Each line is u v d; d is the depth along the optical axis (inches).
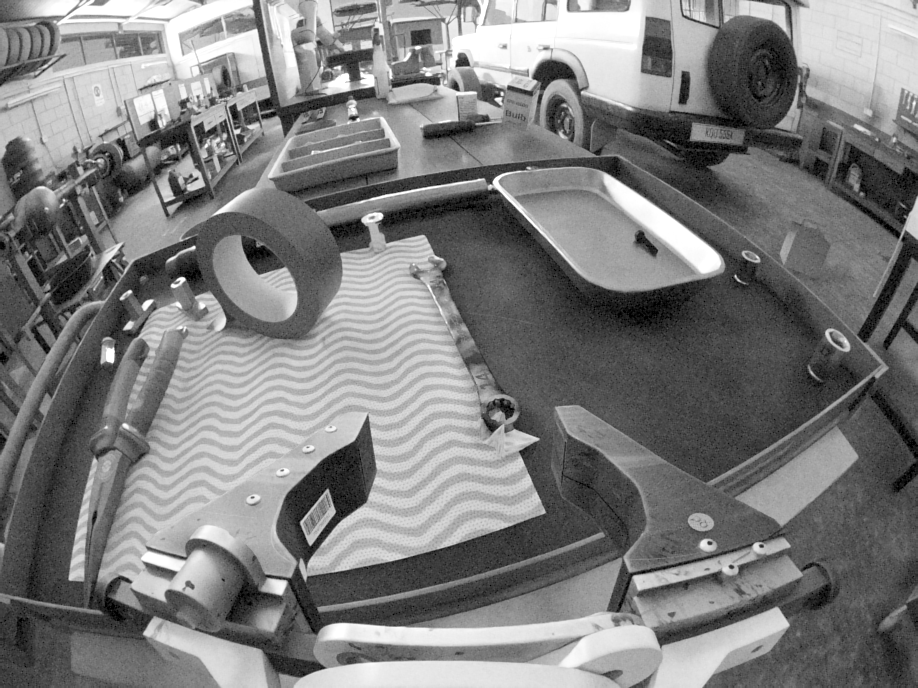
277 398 9.88
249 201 8.80
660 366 9.78
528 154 21.91
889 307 59.64
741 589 2.18
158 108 113.93
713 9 77.57
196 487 7.95
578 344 10.58
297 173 19.54
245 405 9.76
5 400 39.86
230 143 156.42
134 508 7.40
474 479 7.95
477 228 15.67
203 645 2.06
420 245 14.90
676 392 9.12
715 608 2.10
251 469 8.33
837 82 98.95
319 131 27.59
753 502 7.11
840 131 102.22
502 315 11.65
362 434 5.13
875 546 27.11
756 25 45.83
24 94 72.99
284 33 53.51
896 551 25.06
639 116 68.63
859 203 113.68
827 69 100.53
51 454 8.22
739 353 9.84
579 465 4.60
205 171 122.06
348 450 4.69
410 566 6.74
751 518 2.77
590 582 6.58
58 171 114.08
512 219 16.10
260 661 2.05
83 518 6.97
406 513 7.51
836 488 34.82
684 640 2.07
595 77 77.61
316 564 6.74
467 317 11.69
